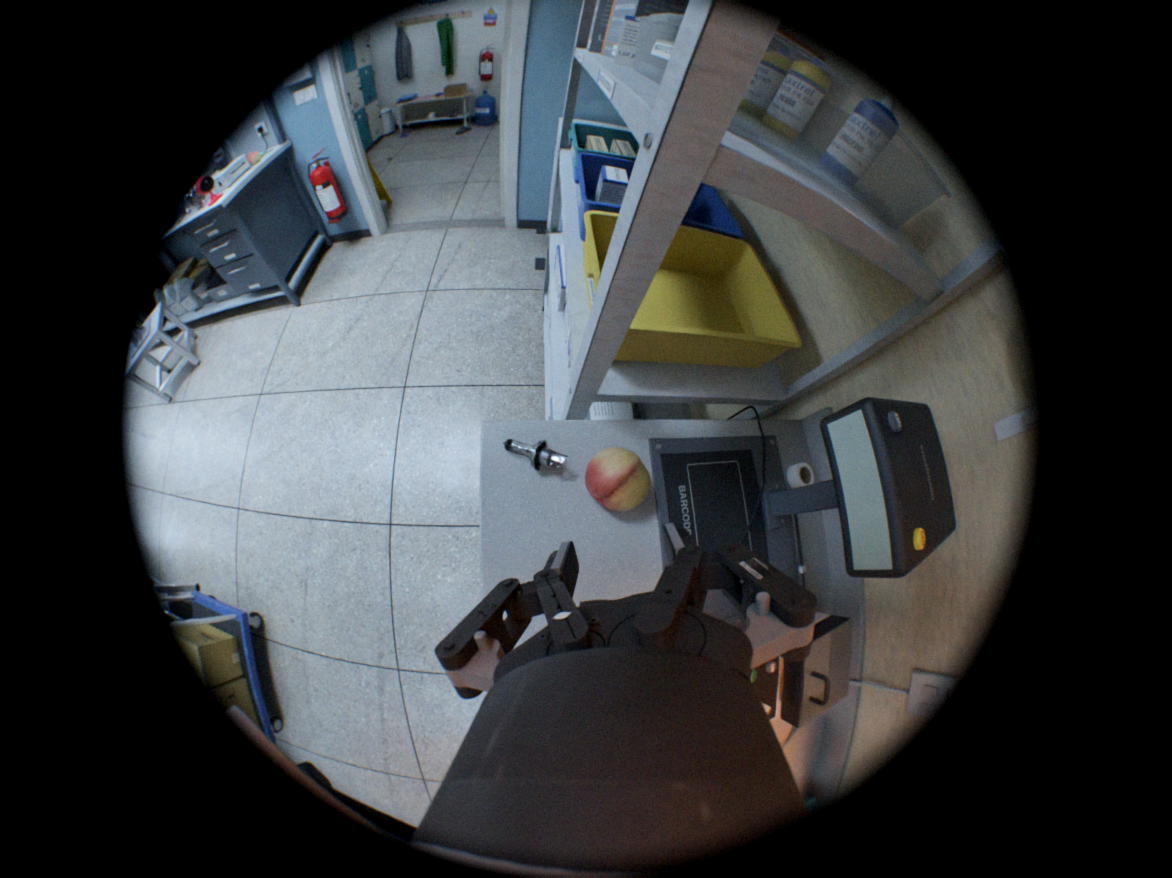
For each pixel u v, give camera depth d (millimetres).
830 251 405
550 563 159
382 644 913
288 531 973
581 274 538
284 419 1135
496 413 1351
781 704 244
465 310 1518
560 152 748
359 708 763
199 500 850
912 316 239
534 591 131
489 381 1399
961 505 202
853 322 389
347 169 1104
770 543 410
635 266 213
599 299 269
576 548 372
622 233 193
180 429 913
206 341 1131
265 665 689
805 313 498
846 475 175
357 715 744
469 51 1664
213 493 896
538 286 1655
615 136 699
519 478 391
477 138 2387
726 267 579
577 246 568
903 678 205
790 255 507
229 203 571
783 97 176
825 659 274
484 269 1643
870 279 336
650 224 175
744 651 64
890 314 313
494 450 398
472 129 2496
